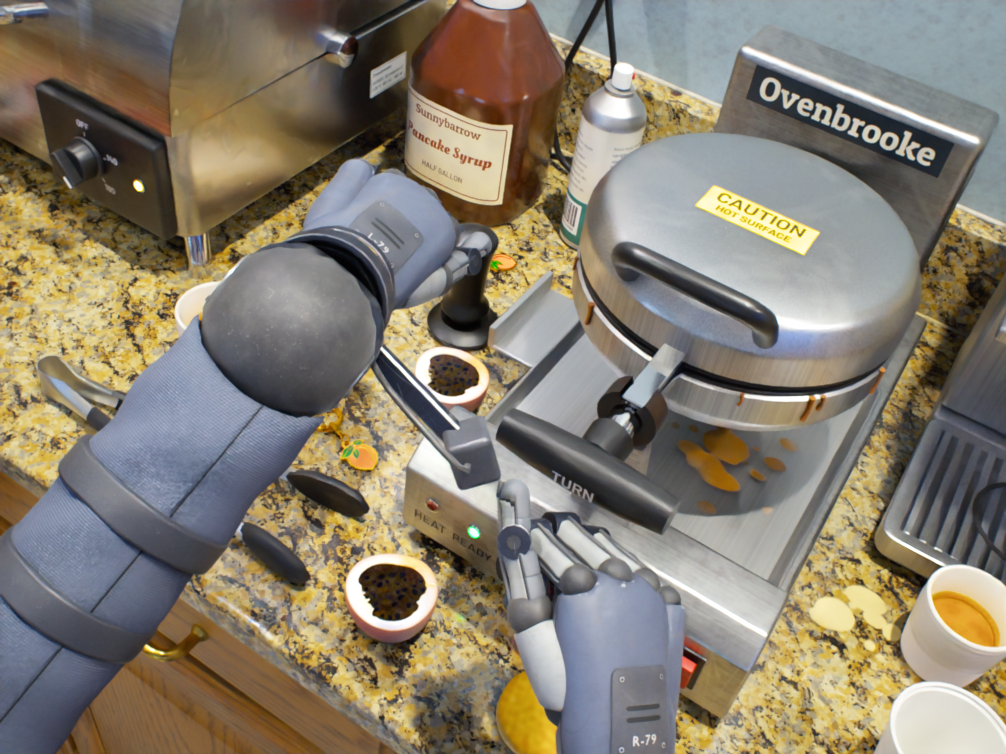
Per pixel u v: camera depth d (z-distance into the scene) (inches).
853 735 25.64
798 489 29.18
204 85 29.98
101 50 29.60
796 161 27.76
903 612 28.50
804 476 29.56
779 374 23.59
